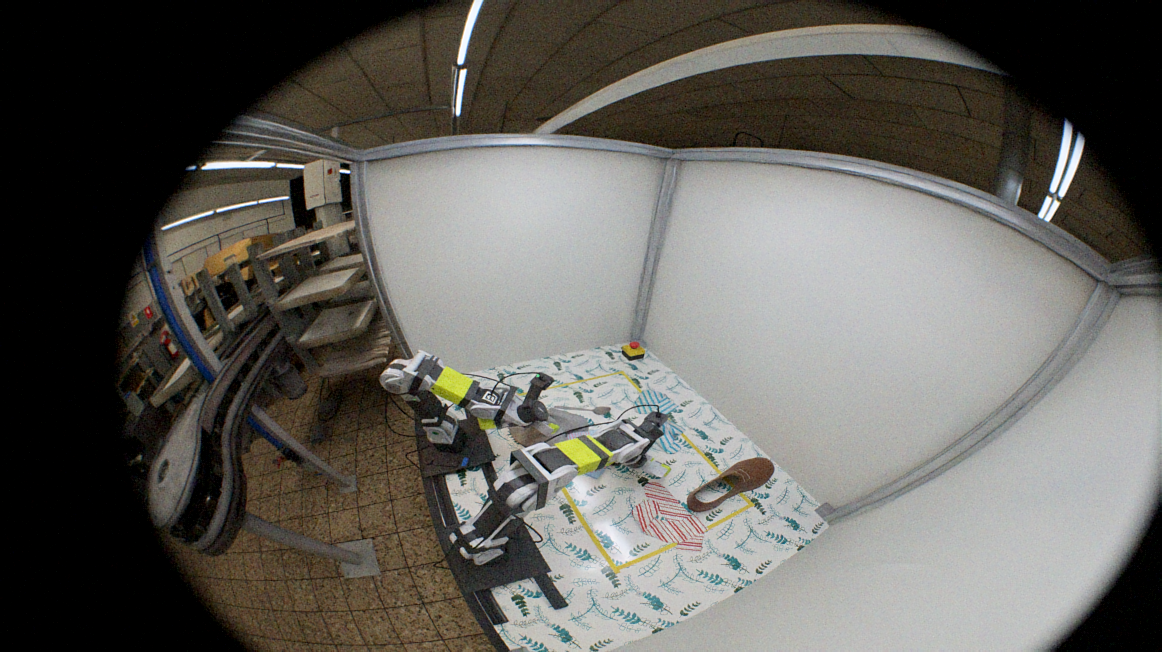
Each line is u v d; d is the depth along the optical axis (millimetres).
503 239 730
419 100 1337
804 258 572
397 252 584
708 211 734
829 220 476
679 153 661
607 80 1680
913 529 285
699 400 1077
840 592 245
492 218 660
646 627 427
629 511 689
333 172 941
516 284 872
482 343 976
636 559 579
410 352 804
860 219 421
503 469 735
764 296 712
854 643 115
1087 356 123
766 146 4193
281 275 1124
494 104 2180
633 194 791
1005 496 158
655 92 2062
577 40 683
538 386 687
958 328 352
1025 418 238
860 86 821
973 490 236
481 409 562
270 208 2138
